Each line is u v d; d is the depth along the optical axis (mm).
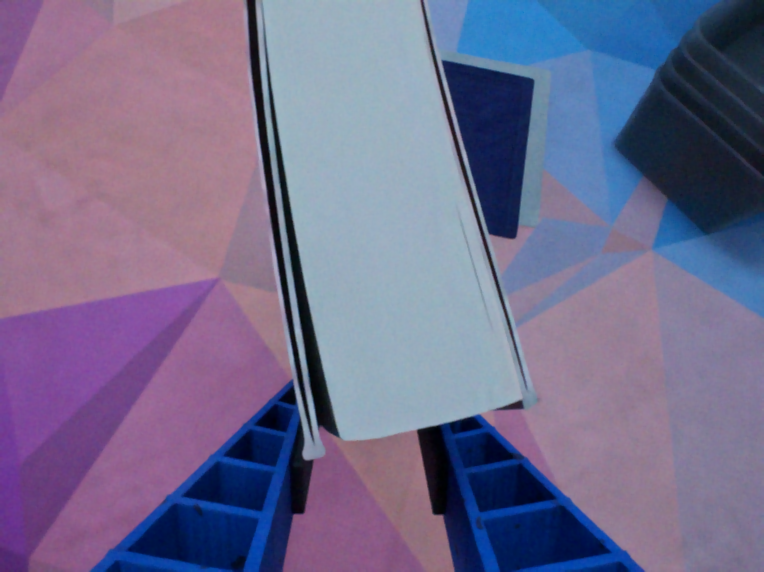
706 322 369
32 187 372
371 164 54
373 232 52
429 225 53
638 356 357
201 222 371
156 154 388
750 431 345
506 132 412
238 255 364
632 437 338
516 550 62
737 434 343
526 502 70
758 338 368
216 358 339
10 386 325
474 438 79
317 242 51
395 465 323
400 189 54
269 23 57
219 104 407
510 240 382
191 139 394
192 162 388
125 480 311
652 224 394
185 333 343
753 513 327
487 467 70
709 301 375
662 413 345
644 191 404
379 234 52
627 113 429
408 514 314
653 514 323
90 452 315
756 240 395
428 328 50
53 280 350
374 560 304
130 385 330
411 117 56
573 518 60
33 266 352
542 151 409
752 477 334
